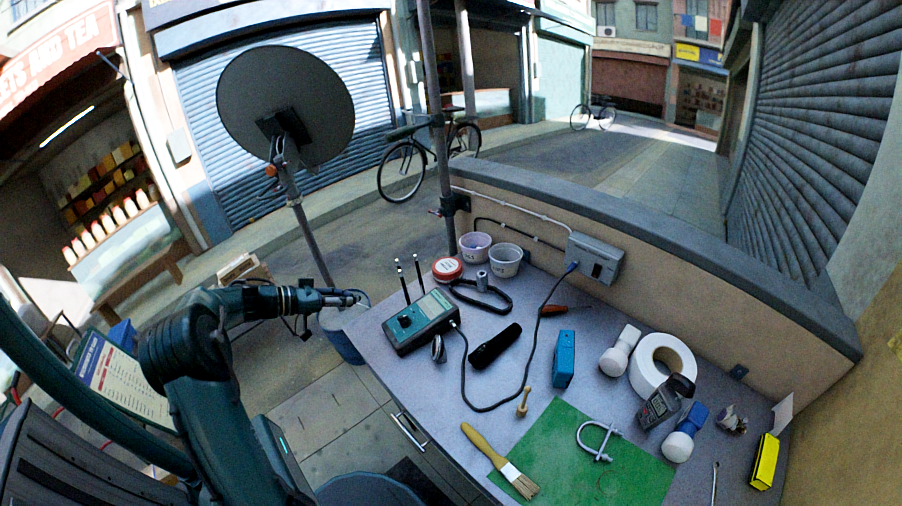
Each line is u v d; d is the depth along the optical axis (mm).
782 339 285
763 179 1166
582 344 574
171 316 184
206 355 195
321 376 1449
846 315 187
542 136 5119
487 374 553
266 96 730
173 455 259
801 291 268
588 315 636
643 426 390
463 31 2973
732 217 1997
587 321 622
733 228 1845
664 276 496
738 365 388
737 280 352
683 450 296
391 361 602
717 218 2345
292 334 1684
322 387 1390
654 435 377
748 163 1695
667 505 268
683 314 487
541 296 709
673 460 317
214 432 171
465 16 2832
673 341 471
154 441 233
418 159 4115
